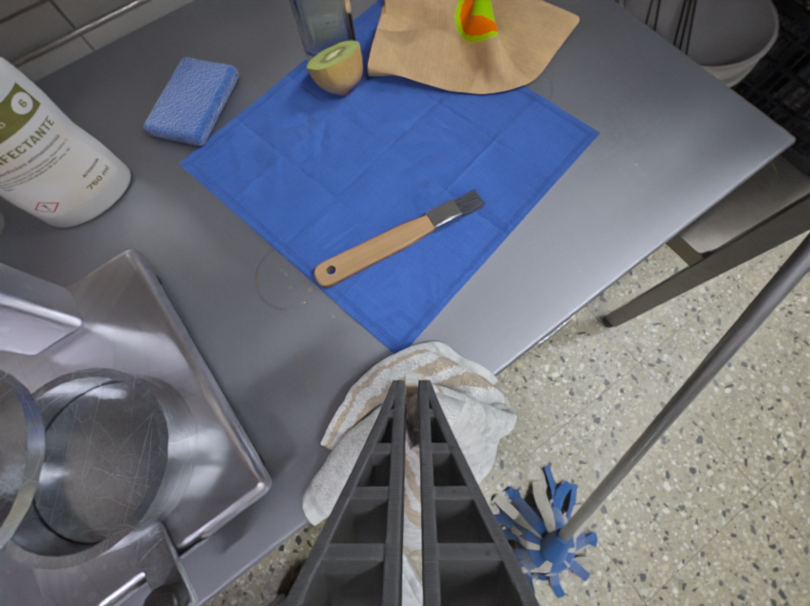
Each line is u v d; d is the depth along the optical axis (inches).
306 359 12.80
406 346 12.77
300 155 15.22
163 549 9.99
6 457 6.51
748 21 24.18
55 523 10.19
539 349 42.38
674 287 31.12
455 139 15.19
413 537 11.66
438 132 15.32
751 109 15.20
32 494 6.64
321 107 15.90
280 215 14.42
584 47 16.45
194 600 9.65
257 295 13.54
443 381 11.23
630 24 16.75
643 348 42.03
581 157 14.80
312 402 12.37
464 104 15.69
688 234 27.98
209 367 12.83
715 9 25.47
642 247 13.60
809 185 28.84
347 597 3.19
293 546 37.44
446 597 3.17
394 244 13.44
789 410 39.63
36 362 11.86
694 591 35.25
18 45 16.40
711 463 38.39
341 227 14.19
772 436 38.94
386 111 15.72
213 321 13.31
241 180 14.97
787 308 42.82
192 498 10.55
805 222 20.70
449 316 13.08
